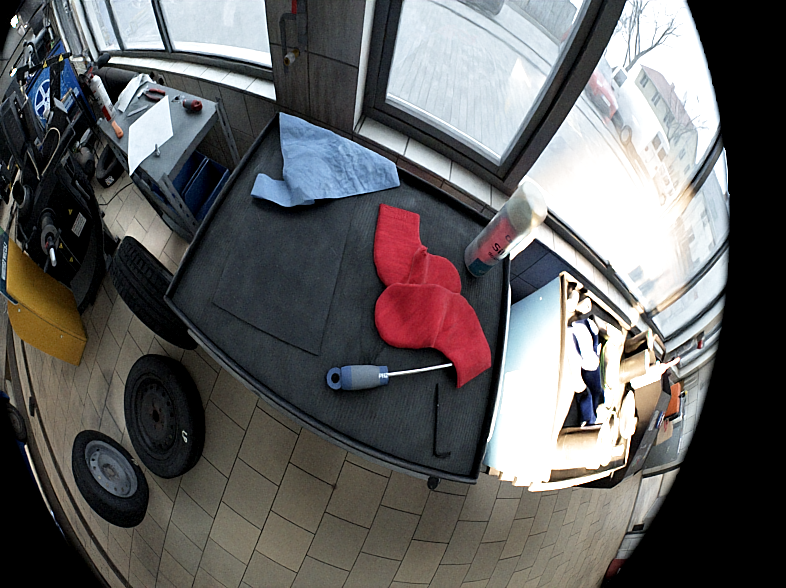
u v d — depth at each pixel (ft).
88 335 2.989
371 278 1.414
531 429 1.241
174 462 2.265
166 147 1.915
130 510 1.172
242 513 2.540
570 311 1.391
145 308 2.207
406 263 1.441
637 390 1.130
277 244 1.428
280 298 1.296
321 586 2.021
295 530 2.572
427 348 1.268
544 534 2.052
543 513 2.392
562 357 1.225
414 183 1.742
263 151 1.736
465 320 1.325
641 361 0.812
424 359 1.240
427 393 1.160
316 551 2.414
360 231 1.536
